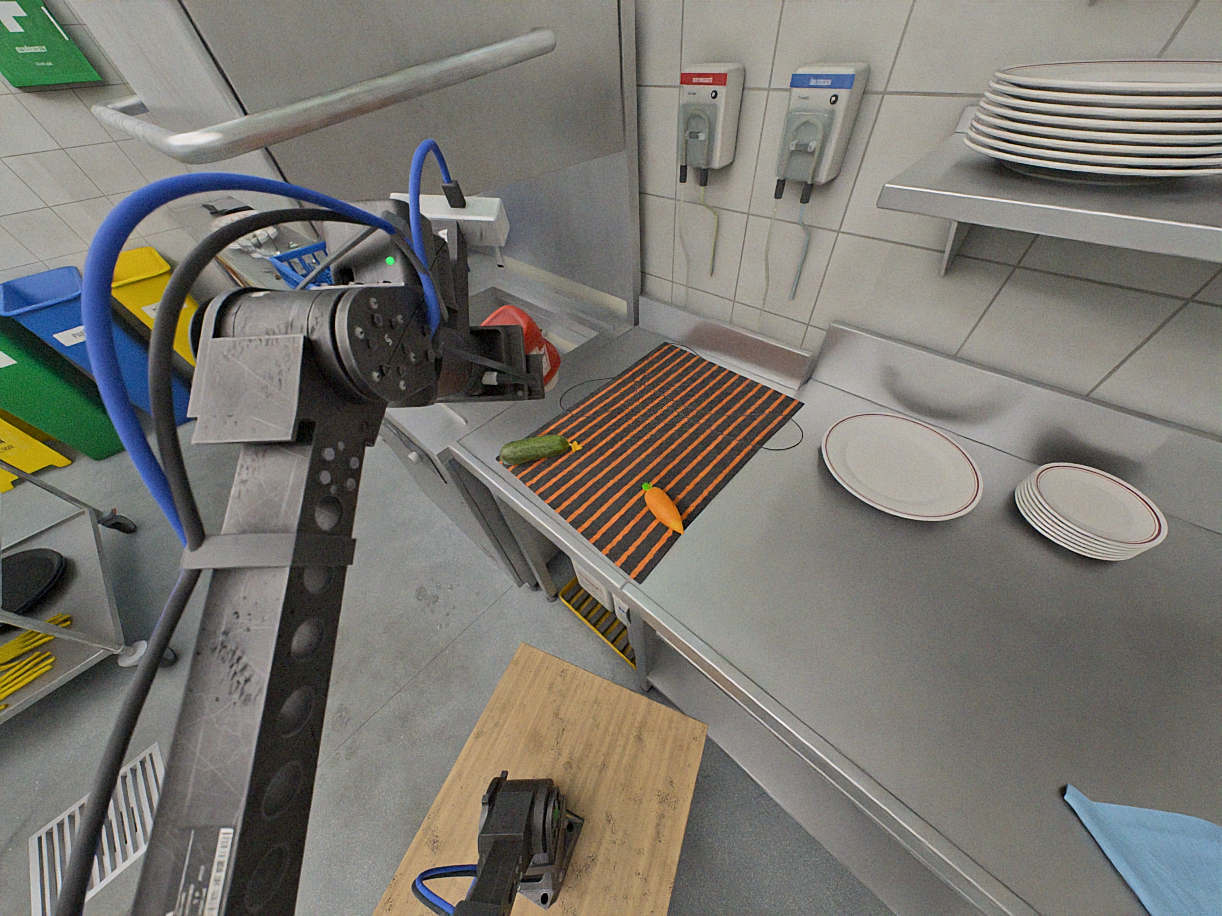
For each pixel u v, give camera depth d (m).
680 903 0.981
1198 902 0.386
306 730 0.161
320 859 1.061
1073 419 0.682
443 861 0.557
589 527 0.703
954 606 0.587
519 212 1.217
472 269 1.510
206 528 1.816
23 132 1.828
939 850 0.412
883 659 0.543
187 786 0.138
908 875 0.835
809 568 0.637
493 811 0.446
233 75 0.426
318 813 1.125
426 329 0.234
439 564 1.640
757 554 0.658
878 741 0.483
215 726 0.142
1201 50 0.435
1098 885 0.397
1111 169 0.354
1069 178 0.396
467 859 0.557
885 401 0.880
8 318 1.925
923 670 0.532
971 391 0.758
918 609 0.587
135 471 2.085
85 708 1.333
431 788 1.152
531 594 1.536
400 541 1.724
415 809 1.122
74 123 1.912
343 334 0.172
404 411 0.951
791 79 0.625
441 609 1.511
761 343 0.925
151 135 0.438
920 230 0.682
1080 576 0.610
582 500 0.744
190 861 0.132
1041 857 0.412
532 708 0.678
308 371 0.170
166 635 0.141
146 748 1.249
